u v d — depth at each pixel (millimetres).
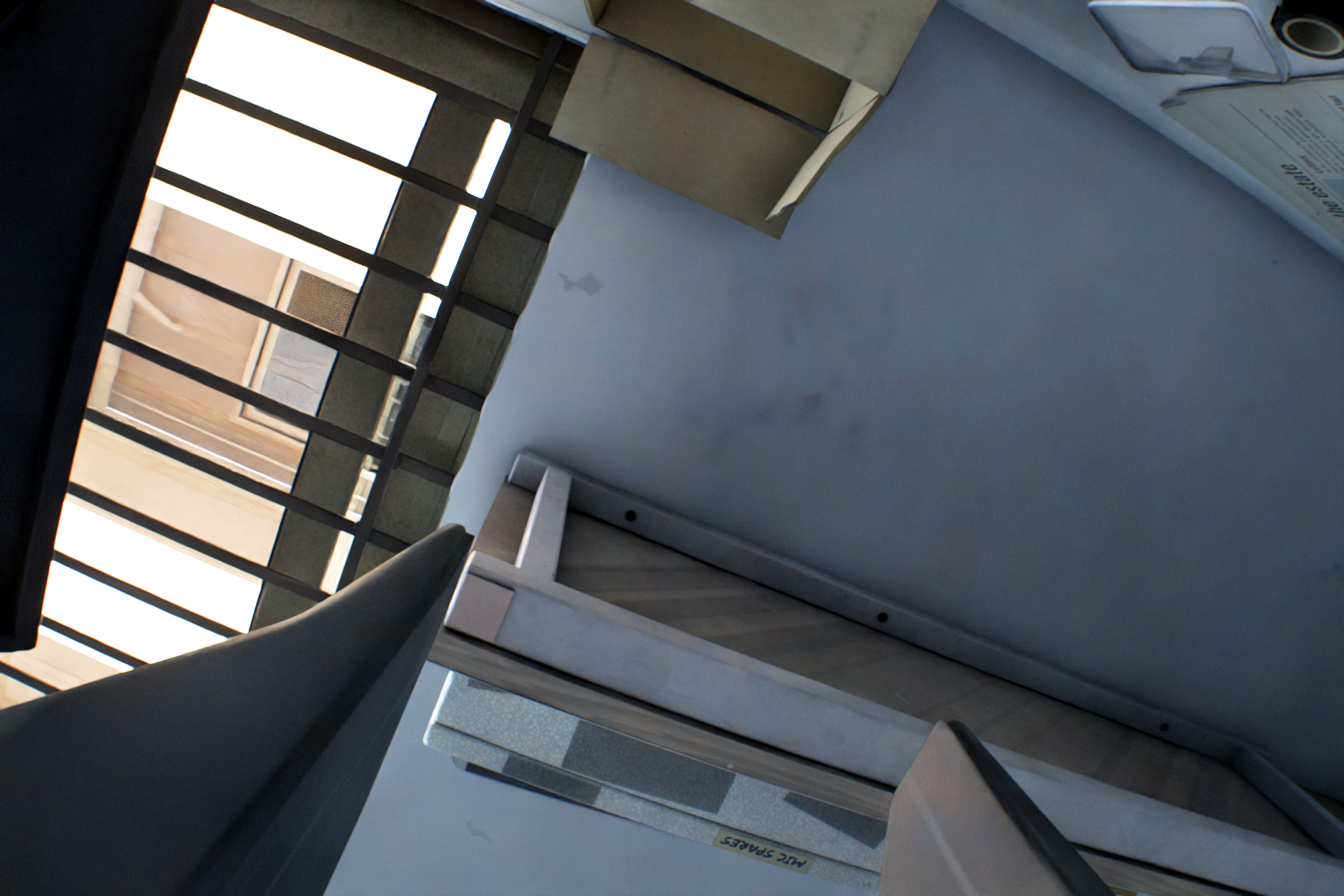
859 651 741
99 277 349
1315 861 565
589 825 886
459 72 740
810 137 683
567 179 761
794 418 791
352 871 884
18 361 354
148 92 331
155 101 333
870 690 660
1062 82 729
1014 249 765
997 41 717
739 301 761
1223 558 862
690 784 588
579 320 756
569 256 742
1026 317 782
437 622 74
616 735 576
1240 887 561
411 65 735
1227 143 682
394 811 867
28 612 387
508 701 566
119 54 329
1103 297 782
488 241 780
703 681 481
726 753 488
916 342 781
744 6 484
